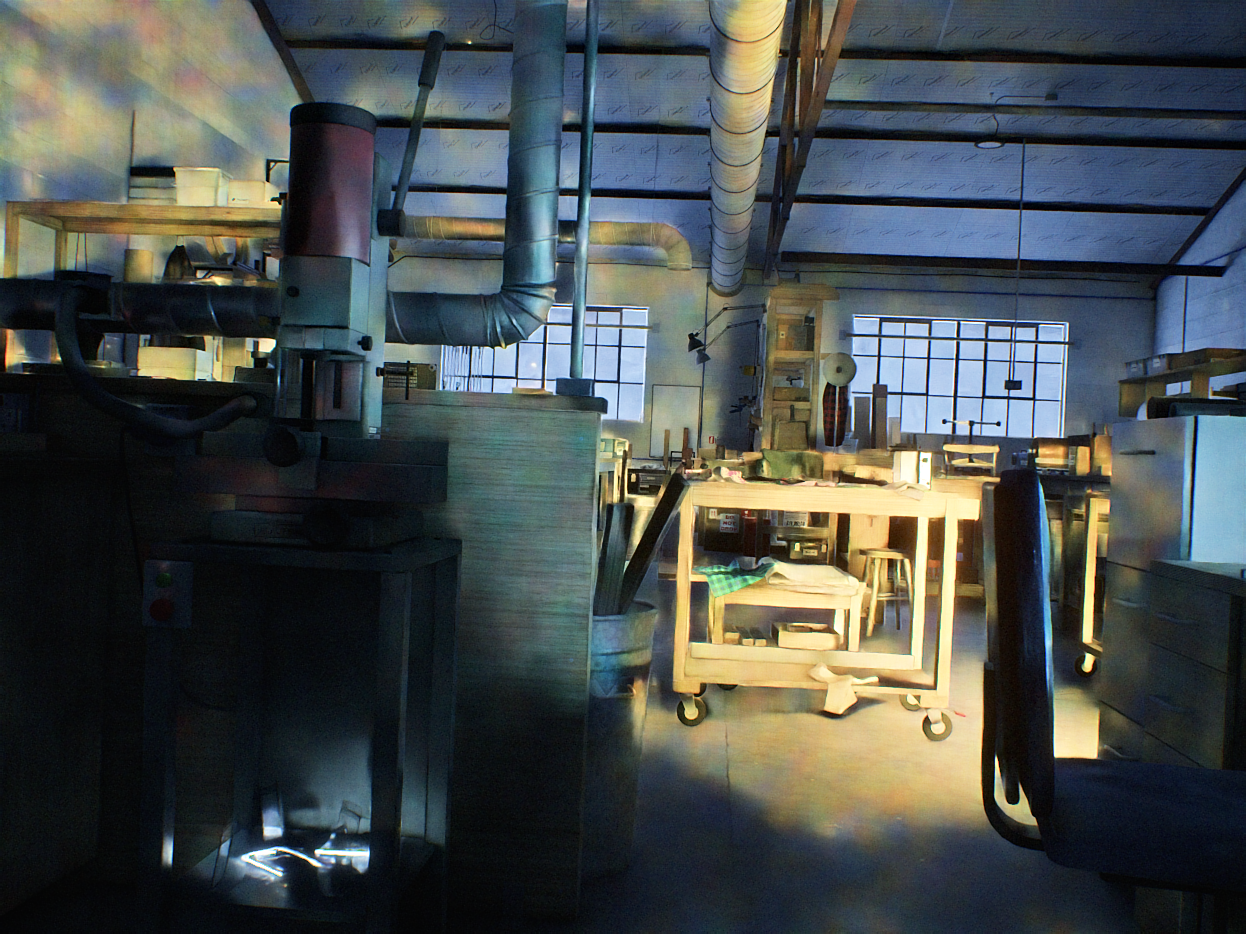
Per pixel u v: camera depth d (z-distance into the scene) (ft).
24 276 24.625
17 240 22.847
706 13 35.274
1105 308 48.912
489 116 41.075
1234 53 35.340
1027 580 4.955
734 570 16.205
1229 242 41.888
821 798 10.863
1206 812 5.226
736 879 8.649
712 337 50.120
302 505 6.469
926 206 44.438
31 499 6.910
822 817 10.275
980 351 49.614
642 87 38.926
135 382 7.852
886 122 39.860
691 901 8.176
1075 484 23.038
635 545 34.786
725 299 50.070
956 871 9.030
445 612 7.329
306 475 6.366
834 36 21.379
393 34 37.156
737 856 9.156
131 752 7.909
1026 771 5.008
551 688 7.696
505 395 7.668
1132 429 8.871
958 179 42.870
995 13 34.420
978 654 19.936
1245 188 40.778
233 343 34.546
